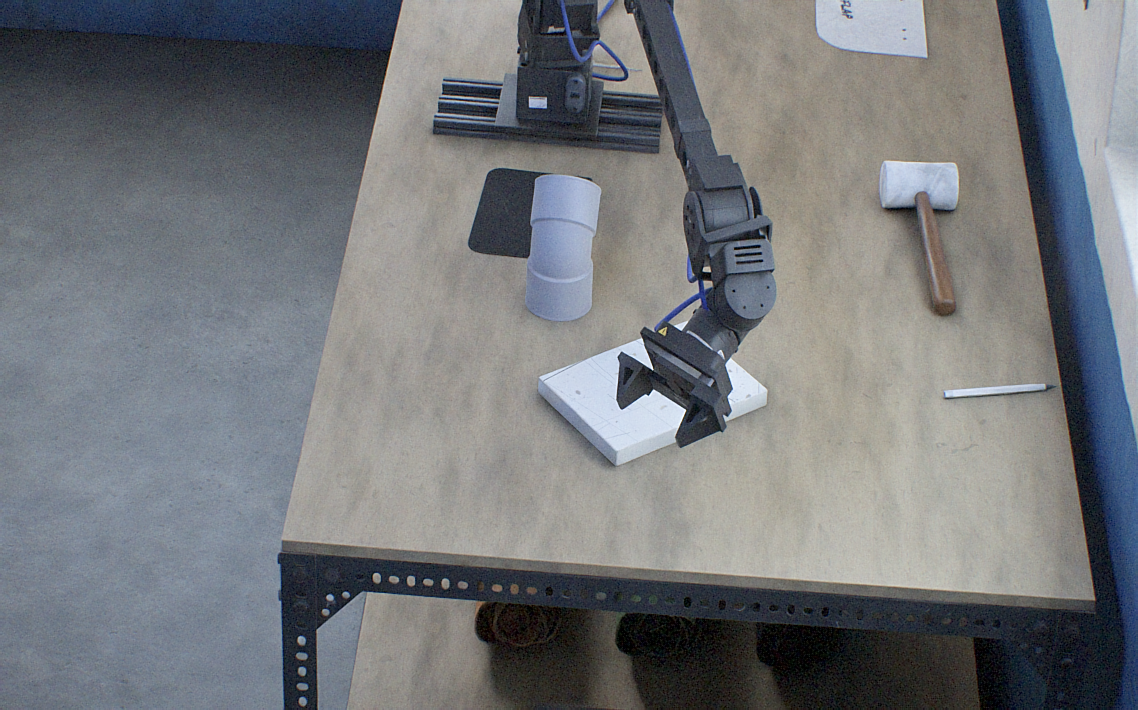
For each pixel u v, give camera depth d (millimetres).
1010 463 3060
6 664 4001
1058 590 2876
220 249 4962
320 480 2973
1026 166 3951
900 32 3901
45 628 4073
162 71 5500
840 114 3697
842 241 3429
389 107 3652
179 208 5071
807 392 3155
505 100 3624
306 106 5406
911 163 3483
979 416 3132
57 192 5099
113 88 5434
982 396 3165
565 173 3532
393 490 2965
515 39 3826
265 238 4999
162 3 5580
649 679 3730
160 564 4214
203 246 4967
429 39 3815
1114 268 3156
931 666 3778
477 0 3919
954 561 2909
